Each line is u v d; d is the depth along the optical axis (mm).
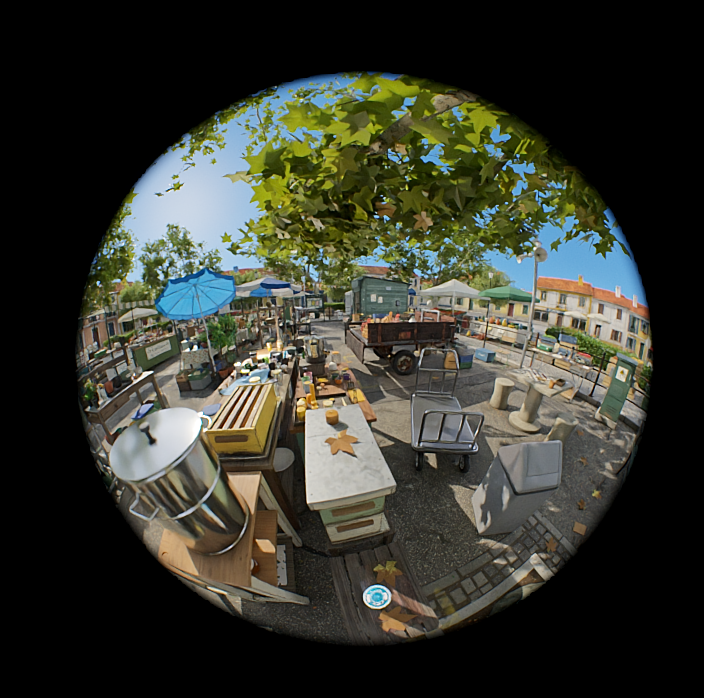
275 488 830
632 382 1038
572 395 2271
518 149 275
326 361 4691
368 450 725
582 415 1909
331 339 7167
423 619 285
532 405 1886
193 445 307
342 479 586
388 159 789
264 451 805
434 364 4460
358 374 3900
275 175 735
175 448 270
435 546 898
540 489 658
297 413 1161
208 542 272
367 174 768
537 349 3139
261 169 560
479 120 236
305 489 1397
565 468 1192
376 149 726
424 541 949
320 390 1619
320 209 1139
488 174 552
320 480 577
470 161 581
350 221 1423
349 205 1250
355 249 2406
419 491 1380
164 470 218
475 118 234
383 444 1979
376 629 257
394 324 3226
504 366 3975
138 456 205
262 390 1094
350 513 578
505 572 547
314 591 605
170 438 289
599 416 1642
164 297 2233
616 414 1304
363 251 2371
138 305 3144
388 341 3300
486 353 4516
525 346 3574
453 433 1698
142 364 3440
